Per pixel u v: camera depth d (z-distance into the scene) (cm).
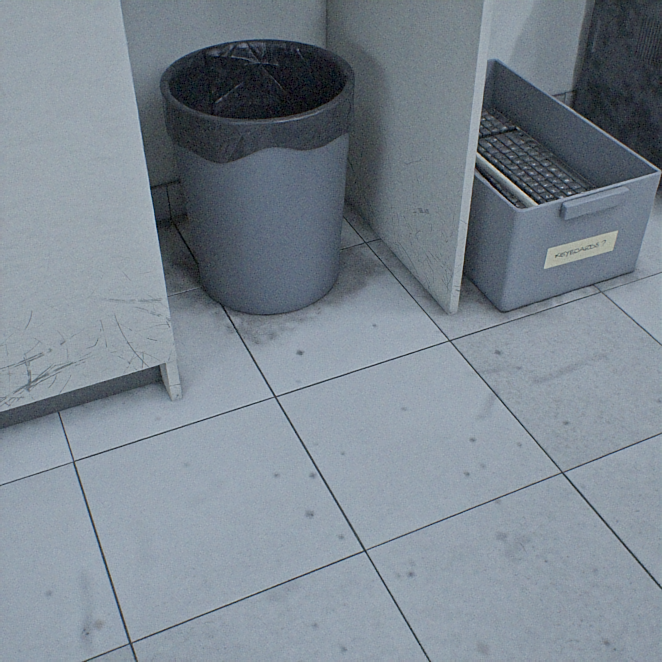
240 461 120.2
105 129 97.1
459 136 125.0
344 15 148.6
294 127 120.3
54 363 113.4
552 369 134.1
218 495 115.8
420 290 149.1
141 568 107.2
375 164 153.9
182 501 115.0
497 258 140.3
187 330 141.3
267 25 152.3
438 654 98.5
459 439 123.2
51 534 111.1
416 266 150.2
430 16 123.1
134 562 107.9
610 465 119.6
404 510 113.8
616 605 103.2
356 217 166.2
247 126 118.9
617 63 174.6
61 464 120.0
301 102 143.9
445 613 102.5
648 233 162.0
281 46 139.5
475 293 148.4
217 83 140.8
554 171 157.0
